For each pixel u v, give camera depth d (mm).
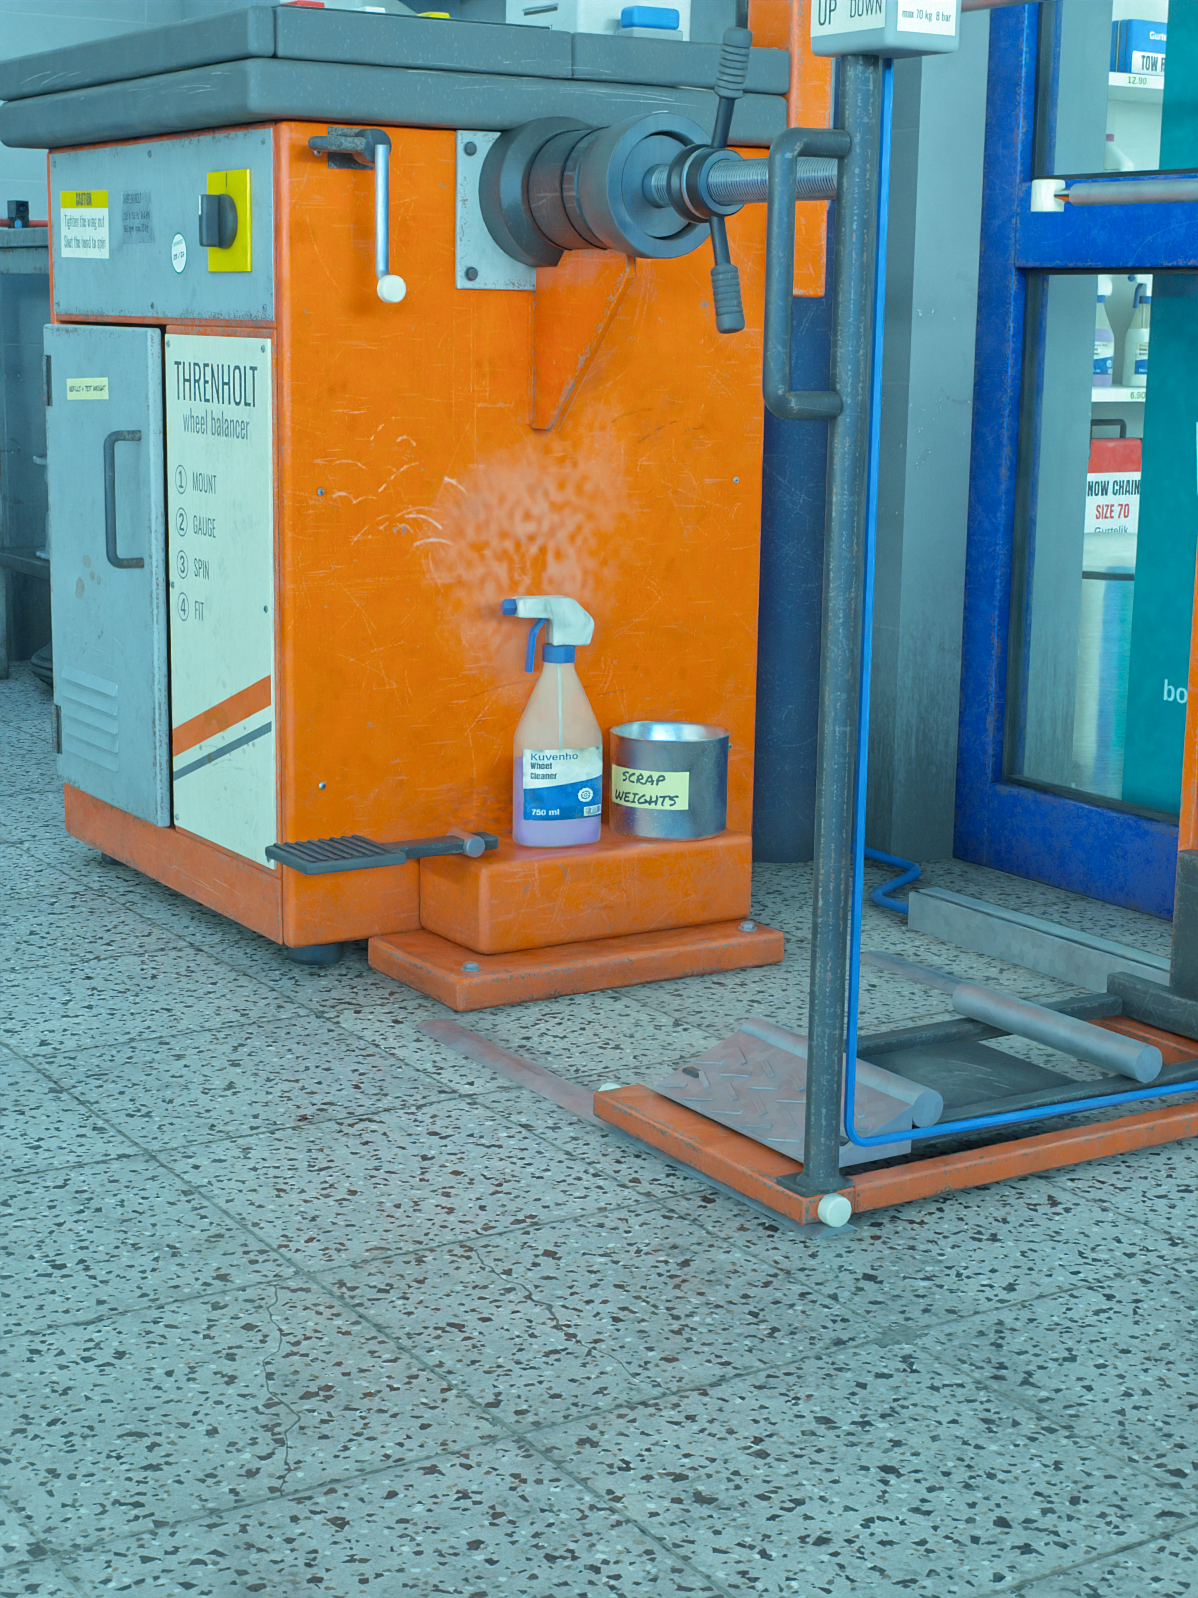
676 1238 1866
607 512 2671
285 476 2466
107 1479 1471
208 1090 2198
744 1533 1418
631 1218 1905
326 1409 1568
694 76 2597
